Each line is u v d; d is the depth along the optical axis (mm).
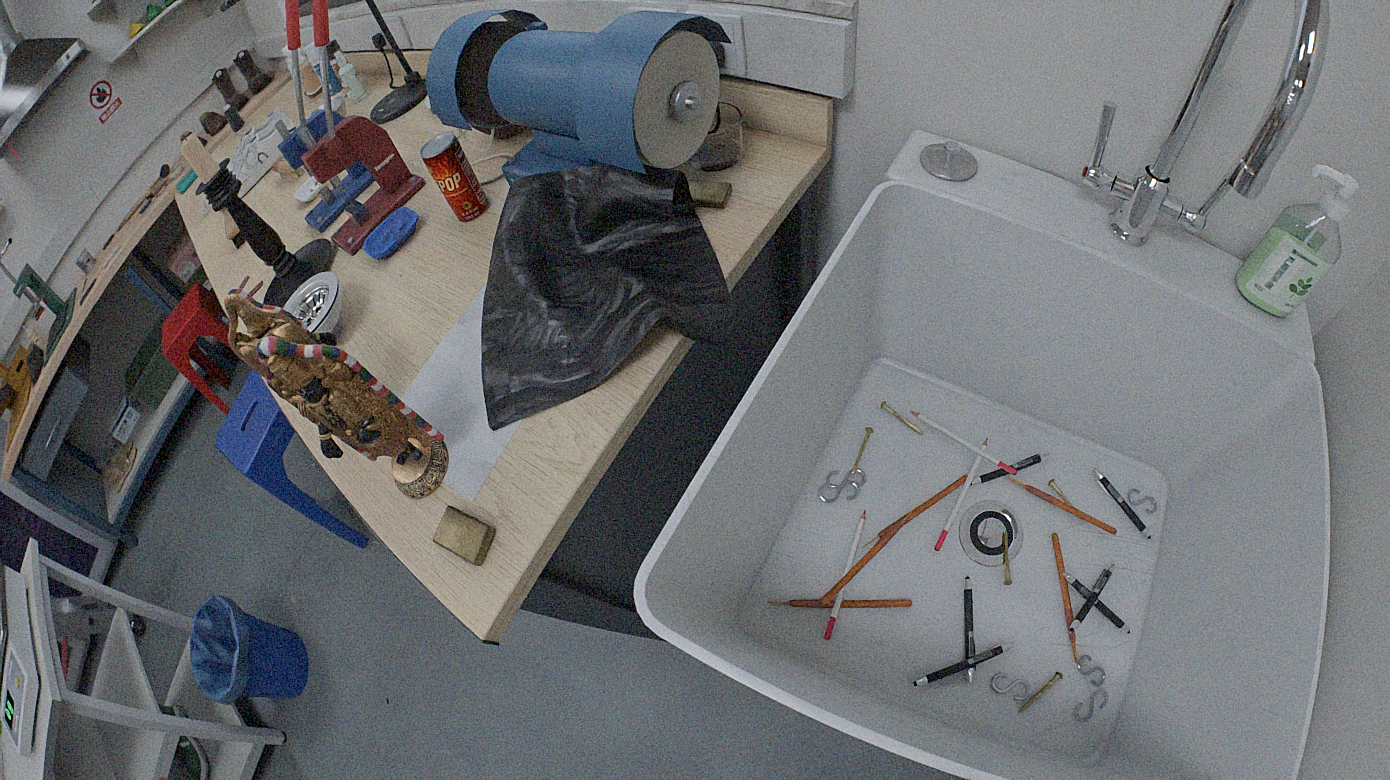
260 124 1014
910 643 569
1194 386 533
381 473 425
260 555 1048
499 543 395
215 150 1001
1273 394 465
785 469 565
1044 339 609
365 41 920
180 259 1114
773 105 656
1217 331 466
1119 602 575
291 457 1246
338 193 677
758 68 619
